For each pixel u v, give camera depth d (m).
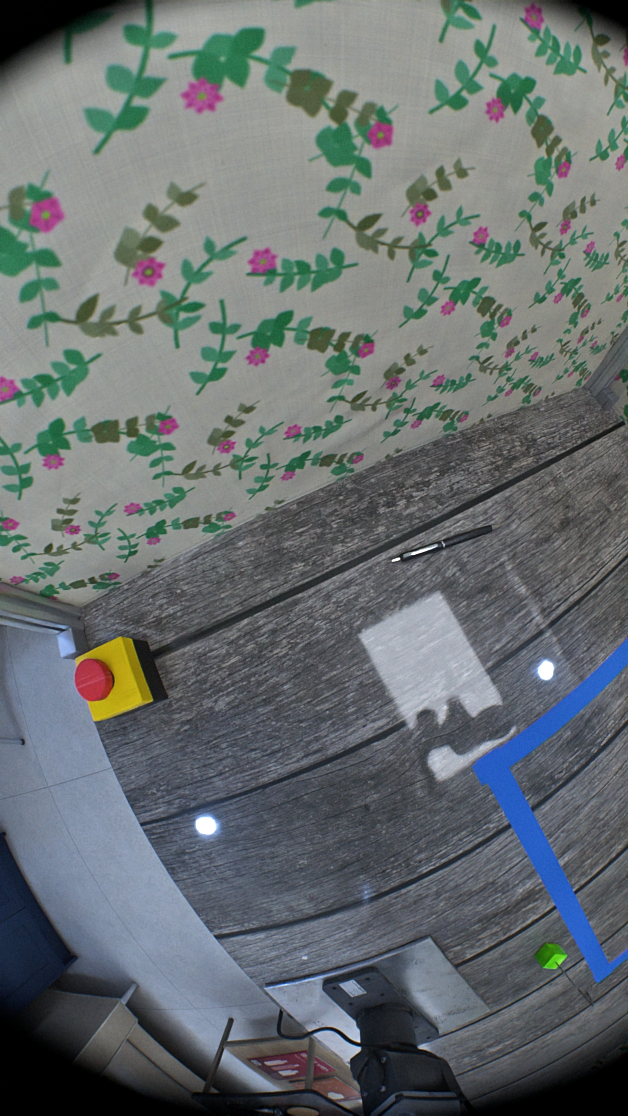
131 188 0.069
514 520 0.372
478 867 0.233
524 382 0.369
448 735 0.291
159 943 0.572
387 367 0.251
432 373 0.282
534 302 0.234
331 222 0.123
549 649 0.319
